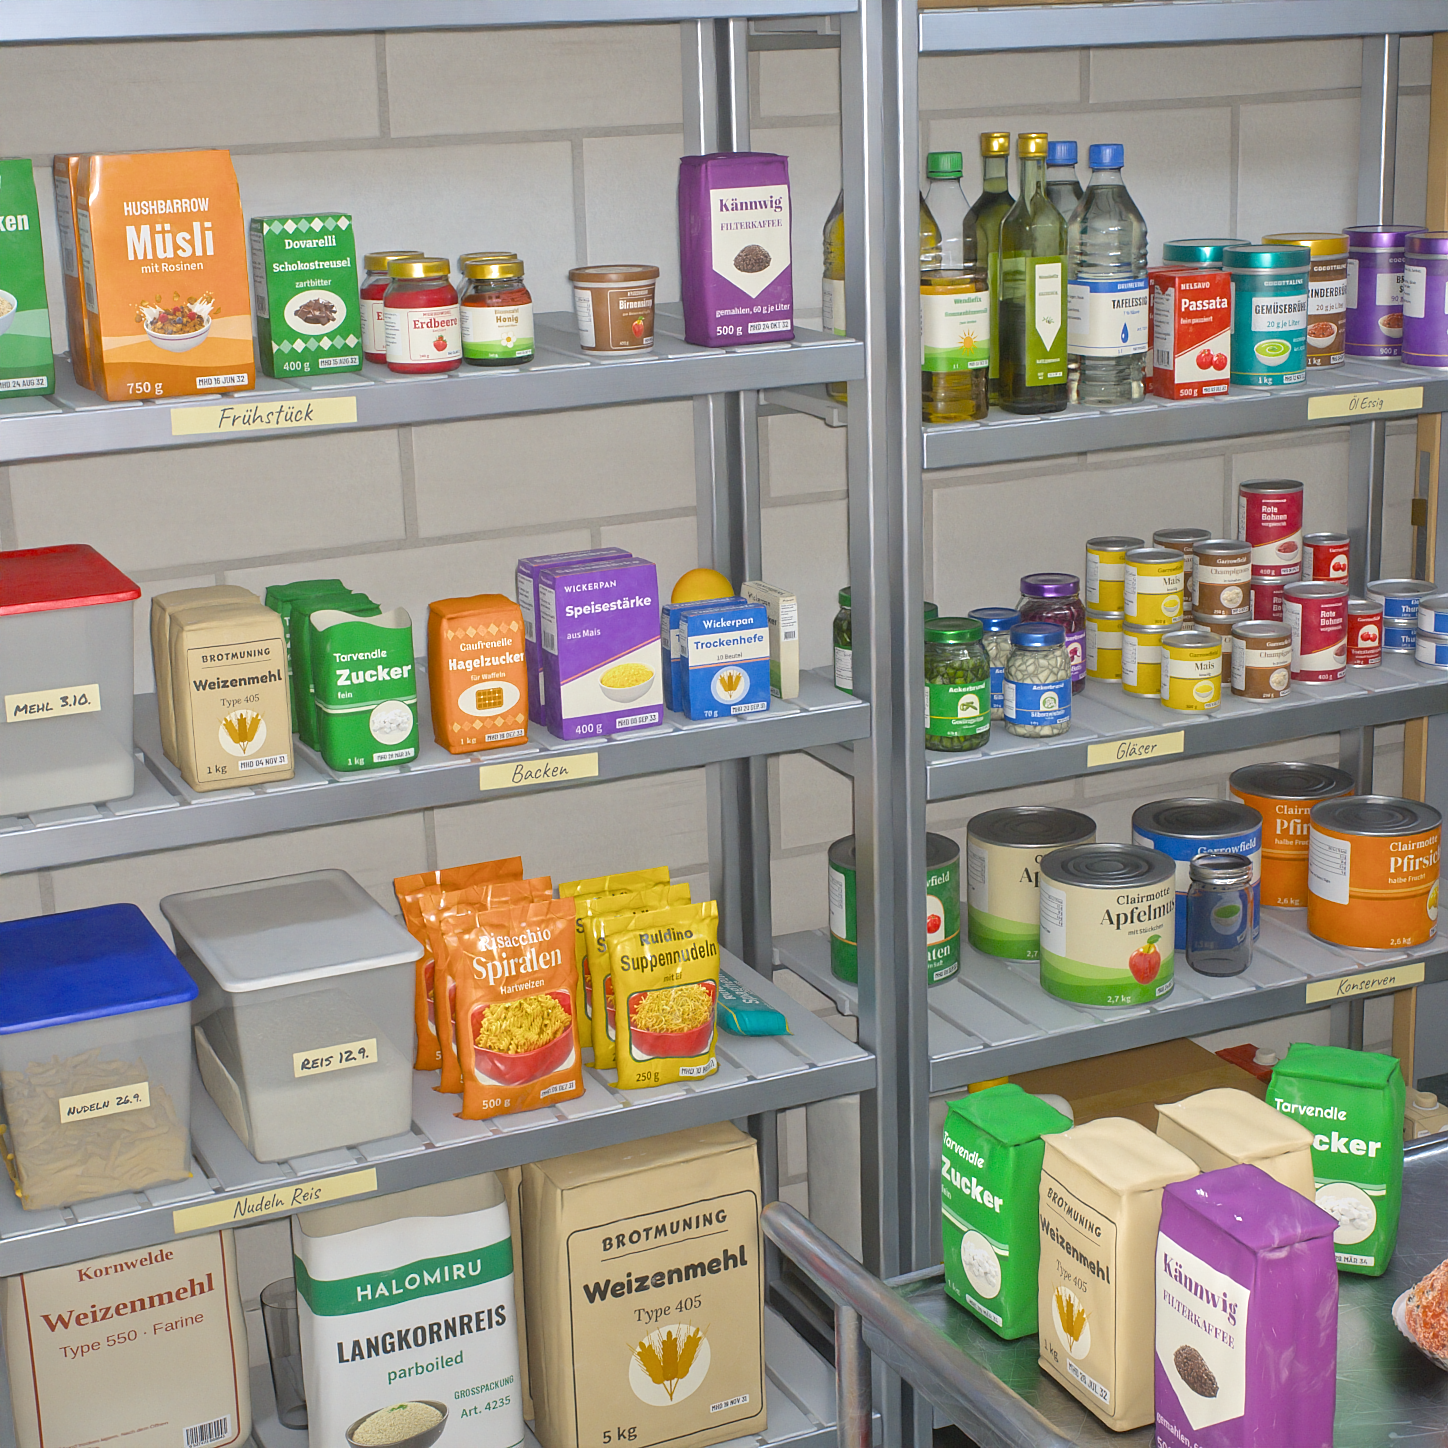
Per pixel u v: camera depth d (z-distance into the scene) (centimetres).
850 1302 161.5
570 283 300.2
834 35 302.1
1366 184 338.1
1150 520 341.1
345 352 250.9
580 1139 272.7
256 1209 259.1
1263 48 331.7
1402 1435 160.6
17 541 280.7
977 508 329.7
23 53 269.5
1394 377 296.2
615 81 296.9
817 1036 290.9
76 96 272.7
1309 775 336.9
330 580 271.1
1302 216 340.1
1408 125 343.8
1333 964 313.0
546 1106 274.3
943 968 310.1
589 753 262.9
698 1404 289.1
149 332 236.4
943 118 315.3
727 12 250.8
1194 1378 152.2
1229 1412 149.6
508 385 250.2
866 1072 285.9
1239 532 312.9
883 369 266.5
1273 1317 146.9
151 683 290.5
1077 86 321.8
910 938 284.1
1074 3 279.5
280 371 248.5
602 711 264.1
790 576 320.8
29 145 271.9
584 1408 282.8
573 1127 272.1
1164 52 325.8
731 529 312.0
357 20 236.2
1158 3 270.8
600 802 317.0
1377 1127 177.0
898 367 268.0
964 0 273.6
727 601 271.9
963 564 330.8
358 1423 276.0
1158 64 325.9
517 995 268.7
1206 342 284.3
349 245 248.7
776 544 319.0
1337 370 303.0
